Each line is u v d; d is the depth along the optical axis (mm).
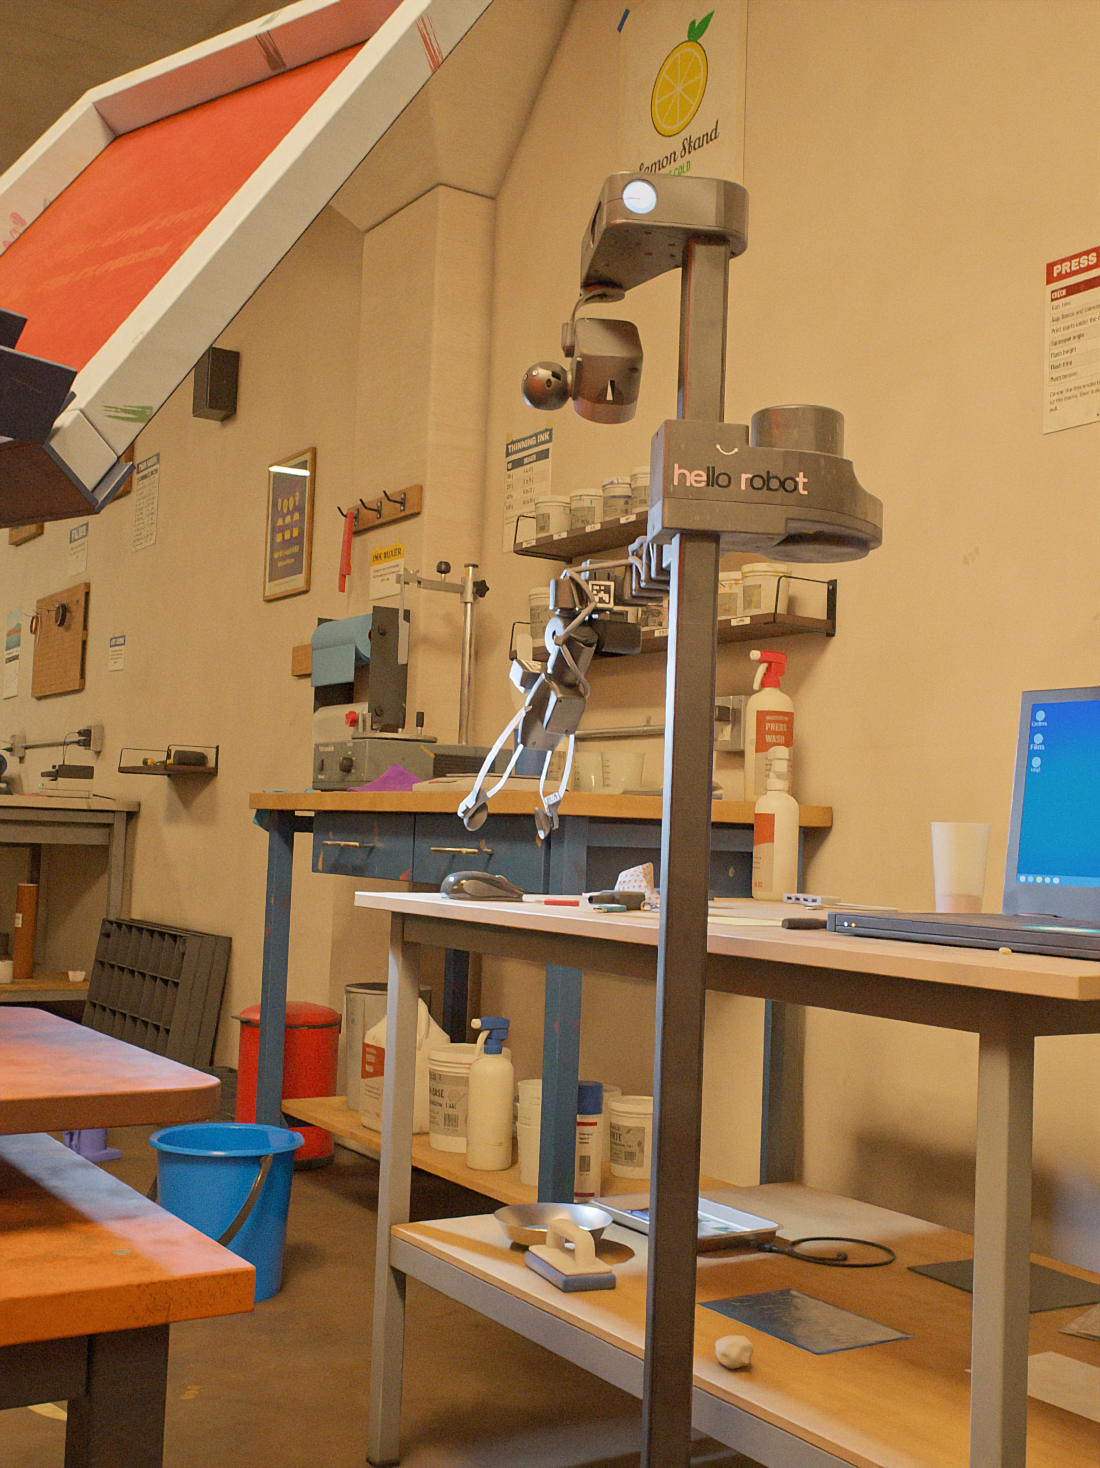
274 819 3670
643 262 1489
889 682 2839
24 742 7655
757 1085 3065
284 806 3528
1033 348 2614
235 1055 5233
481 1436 2212
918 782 2765
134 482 6511
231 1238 2719
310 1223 3363
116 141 1494
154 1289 743
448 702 4028
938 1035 2689
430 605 4008
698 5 3452
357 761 3567
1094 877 1633
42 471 897
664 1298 1369
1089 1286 1921
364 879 4160
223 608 5585
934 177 2828
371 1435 2101
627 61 3670
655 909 2005
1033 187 2636
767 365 3181
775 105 3213
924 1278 1939
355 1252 3147
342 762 3585
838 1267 1975
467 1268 1932
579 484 3727
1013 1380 1250
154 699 6132
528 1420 2279
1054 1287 1910
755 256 3235
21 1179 936
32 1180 934
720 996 3176
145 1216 859
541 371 1522
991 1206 1262
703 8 3436
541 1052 3705
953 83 2804
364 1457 2122
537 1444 2190
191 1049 5236
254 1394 2341
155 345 956
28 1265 757
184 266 999
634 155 3621
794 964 1479
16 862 7647
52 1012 6825
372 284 4354
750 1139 3072
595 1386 2431
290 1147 2823
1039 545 2577
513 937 1893
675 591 1413
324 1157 3928
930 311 2814
